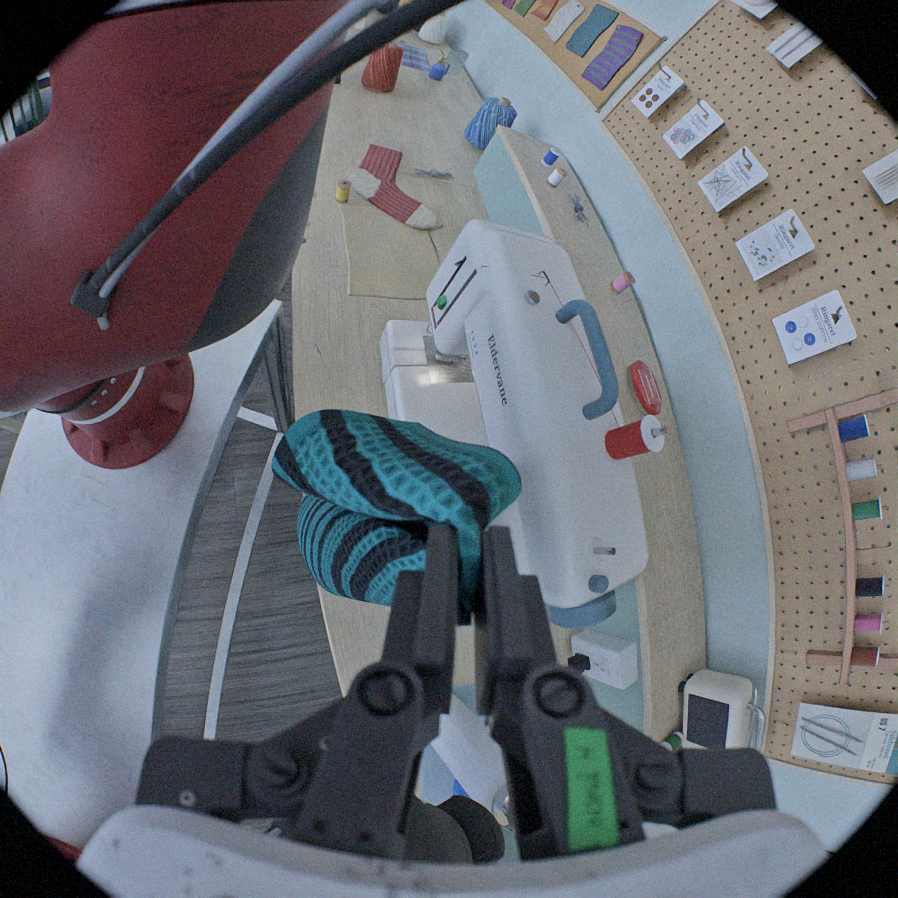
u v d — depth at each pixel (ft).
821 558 1.045
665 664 1.441
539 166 1.945
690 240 1.507
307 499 1.252
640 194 1.753
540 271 0.934
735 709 1.097
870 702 0.631
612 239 2.069
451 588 0.219
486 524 0.297
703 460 1.731
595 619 0.842
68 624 0.813
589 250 1.868
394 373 1.512
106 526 0.989
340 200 1.824
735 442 1.532
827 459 1.030
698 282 1.522
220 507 3.333
